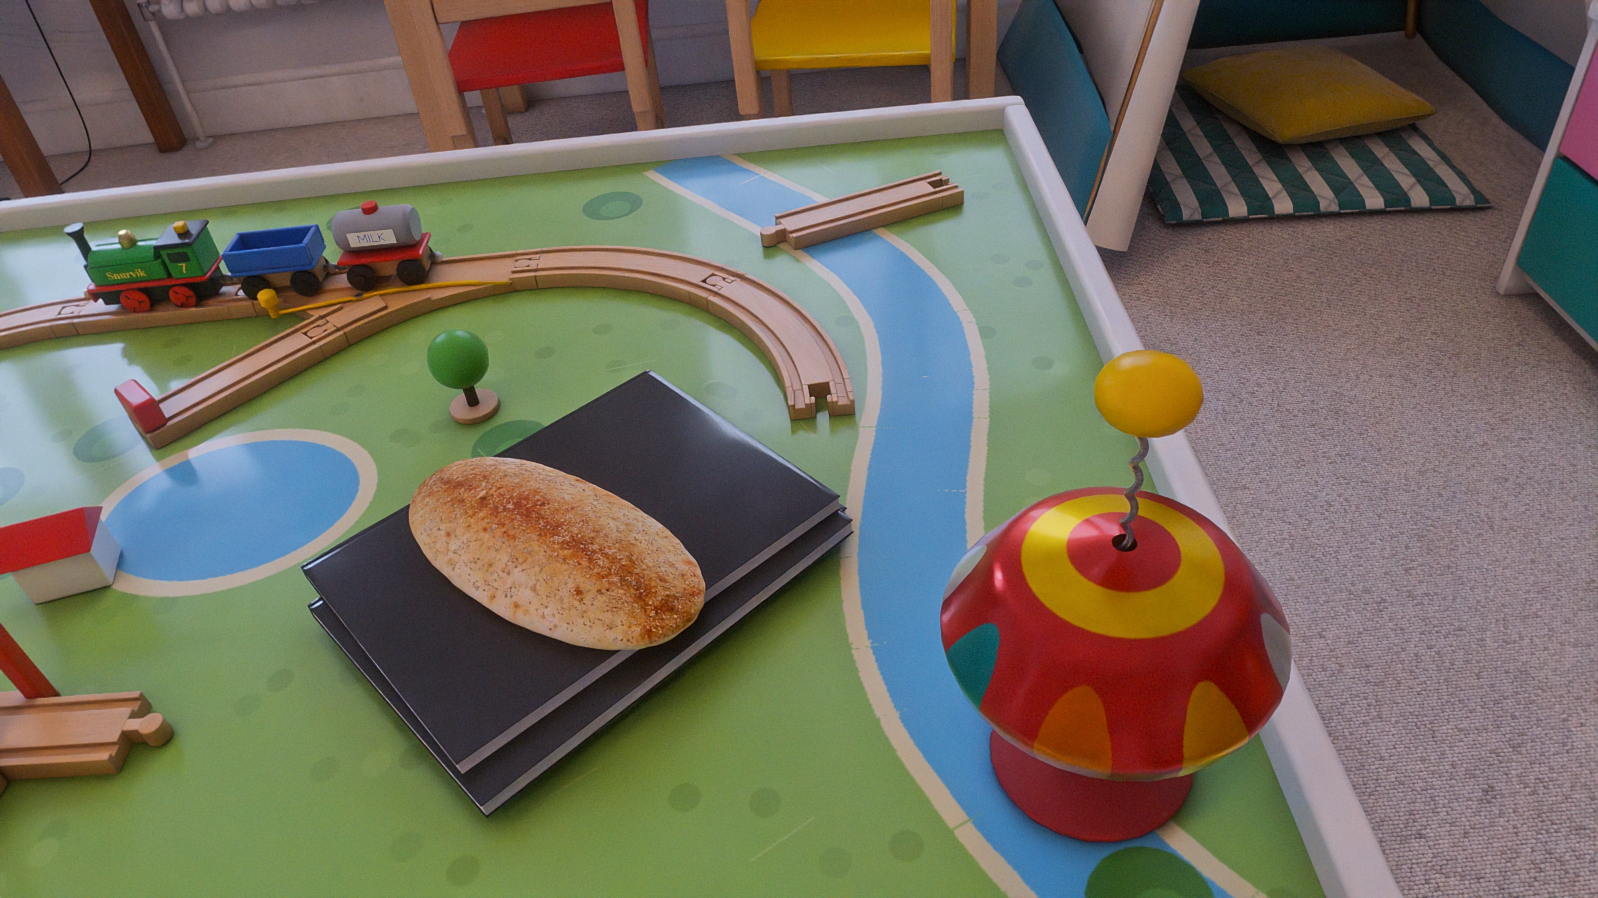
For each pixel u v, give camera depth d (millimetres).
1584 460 1223
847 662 521
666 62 2256
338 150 2191
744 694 512
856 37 1502
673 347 735
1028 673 377
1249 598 380
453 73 1535
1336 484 1229
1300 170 1728
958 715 493
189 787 497
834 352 694
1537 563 1115
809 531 565
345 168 954
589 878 448
